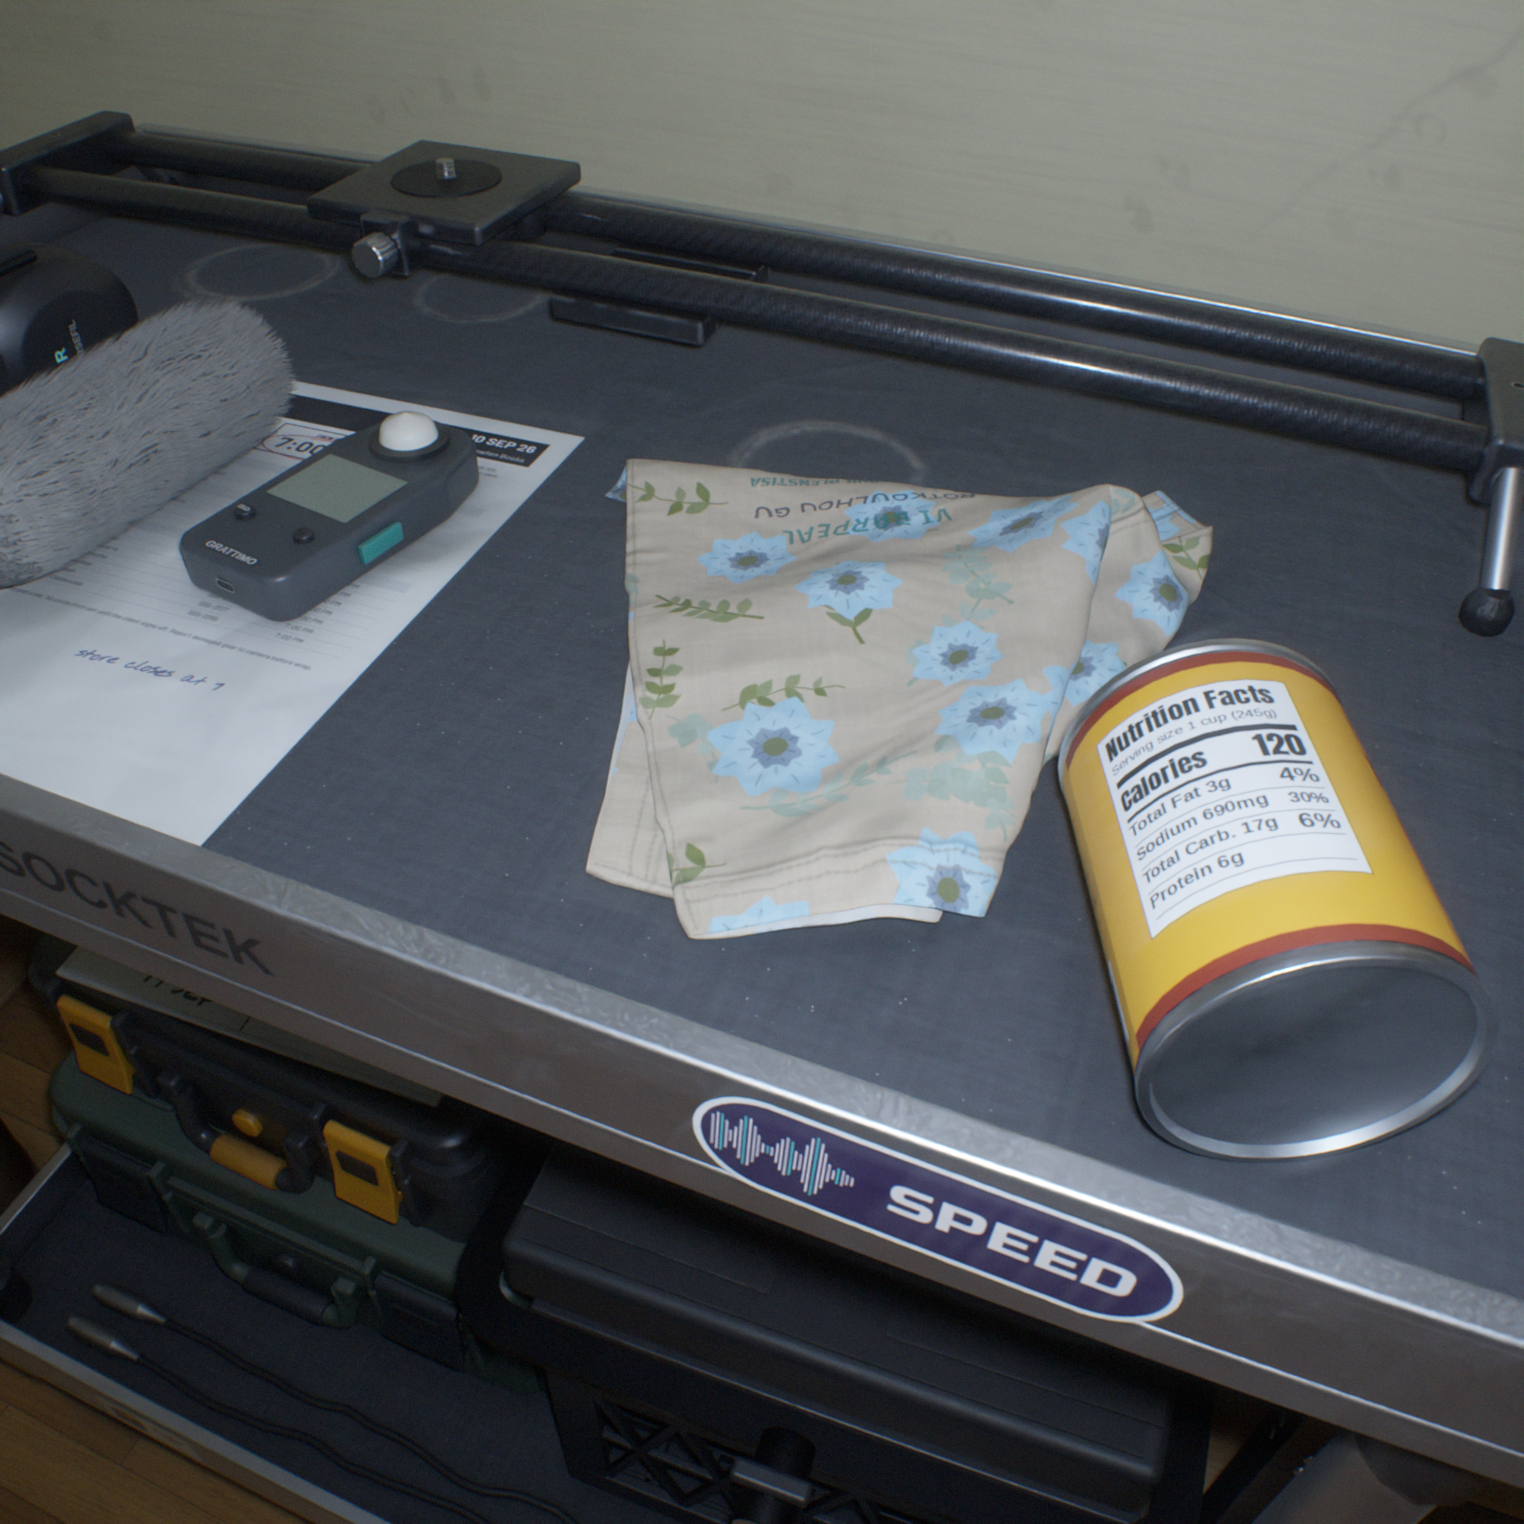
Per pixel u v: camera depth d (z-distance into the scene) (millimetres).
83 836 347
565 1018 308
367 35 777
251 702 451
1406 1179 323
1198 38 616
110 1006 818
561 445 590
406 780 424
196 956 364
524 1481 875
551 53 742
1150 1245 276
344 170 696
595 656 475
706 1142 319
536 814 414
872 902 370
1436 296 647
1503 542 490
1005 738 410
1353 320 626
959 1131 287
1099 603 485
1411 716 462
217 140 798
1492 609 490
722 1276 643
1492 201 610
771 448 593
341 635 481
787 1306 634
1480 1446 279
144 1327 944
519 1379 892
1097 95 649
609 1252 653
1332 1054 299
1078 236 698
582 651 477
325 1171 838
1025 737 413
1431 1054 300
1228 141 640
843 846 383
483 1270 673
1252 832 302
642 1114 323
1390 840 304
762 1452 602
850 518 529
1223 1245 268
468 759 432
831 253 622
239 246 765
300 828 407
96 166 738
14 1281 929
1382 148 615
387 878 392
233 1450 845
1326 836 298
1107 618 478
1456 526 560
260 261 748
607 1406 753
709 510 539
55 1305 953
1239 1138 324
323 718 446
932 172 706
